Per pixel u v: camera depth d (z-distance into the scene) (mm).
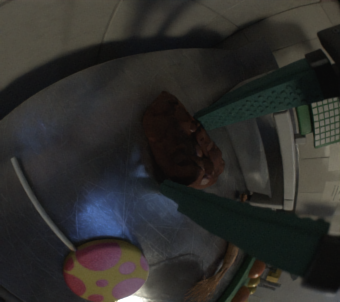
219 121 91
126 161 90
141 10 87
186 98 130
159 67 113
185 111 96
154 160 103
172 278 102
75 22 58
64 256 55
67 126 68
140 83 100
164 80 115
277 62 238
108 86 85
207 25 176
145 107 102
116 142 87
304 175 349
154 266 93
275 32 180
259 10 126
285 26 145
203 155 99
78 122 72
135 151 95
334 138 114
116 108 88
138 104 98
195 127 95
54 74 103
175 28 156
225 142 168
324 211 299
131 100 95
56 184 62
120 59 90
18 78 60
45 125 59
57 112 64
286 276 456
